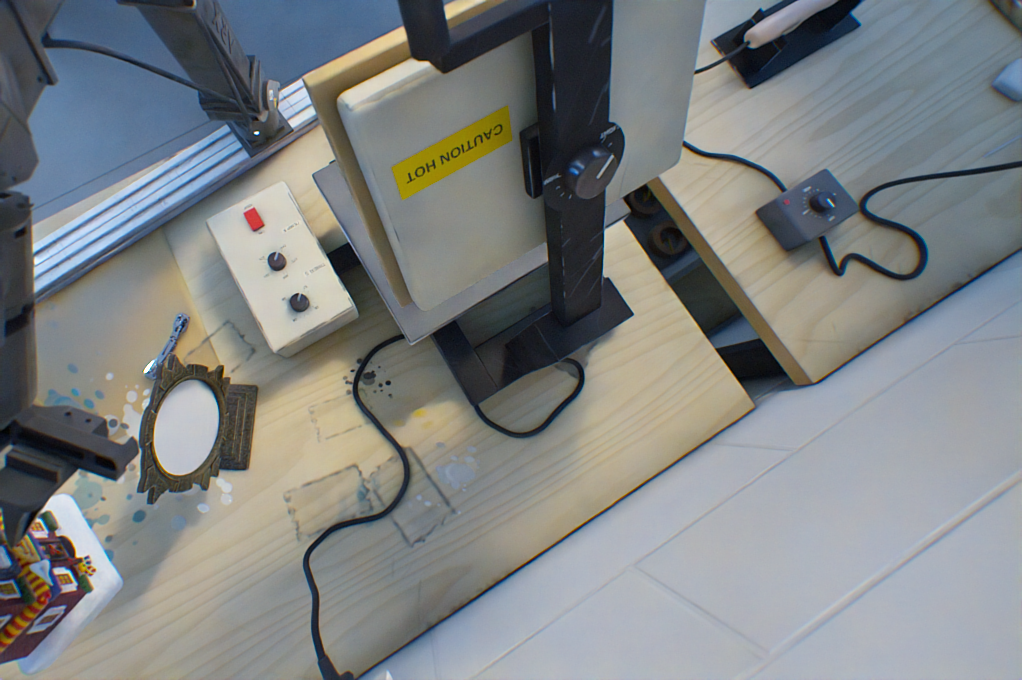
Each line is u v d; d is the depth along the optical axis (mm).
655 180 755
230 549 669
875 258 718
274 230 694
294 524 677
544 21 307
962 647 266
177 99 1775
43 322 736
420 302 470
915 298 705
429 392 719
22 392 285
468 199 415
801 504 451
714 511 524
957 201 740
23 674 634
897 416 497
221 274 756
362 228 646
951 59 795
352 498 685
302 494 686
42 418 293
